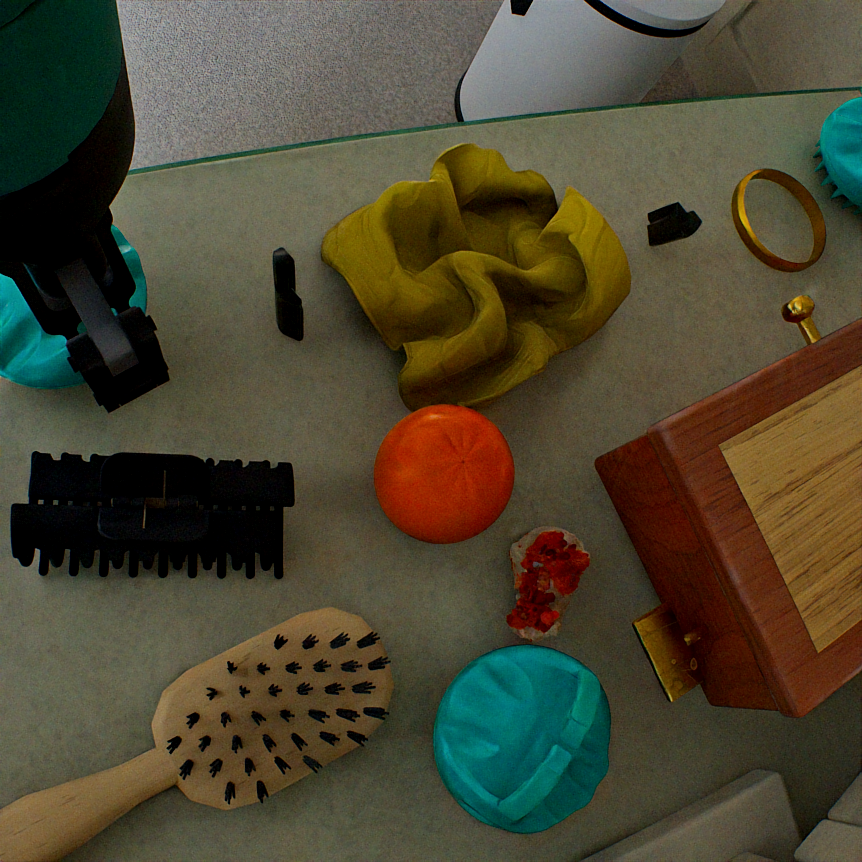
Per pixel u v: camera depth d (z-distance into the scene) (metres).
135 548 0.325
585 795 0.347
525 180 0.430
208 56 1.269
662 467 0.366
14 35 0.136
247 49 1.292
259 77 1.286
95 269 0.238
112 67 0.178
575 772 0.346
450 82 1.387
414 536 0.358
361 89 1.333
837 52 1.190
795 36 1.254
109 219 0.255
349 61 1.340
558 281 0.407
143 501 0.318
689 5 1.000
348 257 0.395
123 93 0.196
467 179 0.425
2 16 0.130
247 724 0.334
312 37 1.332
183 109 1.235
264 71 1.291
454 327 0.410
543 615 0.377
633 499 0.397
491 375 0.405
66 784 0.311
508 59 1.180
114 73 0.182
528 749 0.335
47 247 0.215
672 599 0.399
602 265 0.400
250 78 1.281
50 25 0.143
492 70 1.228
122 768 0.318
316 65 1.321
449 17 1.423
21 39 0.139
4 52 0.138
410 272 0.412
